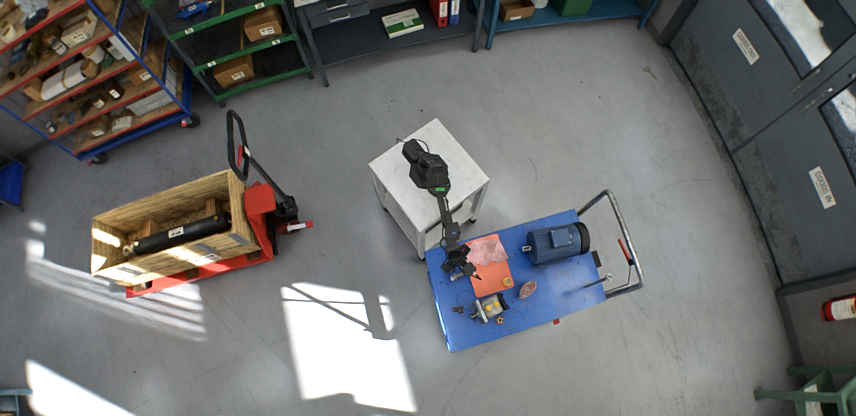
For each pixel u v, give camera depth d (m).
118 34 1.863
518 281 1.857
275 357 2.468
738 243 2.663
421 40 2.983
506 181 2.837
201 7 2.219
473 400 2.380
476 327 1.794
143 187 2.869
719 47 2.659
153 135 3.024
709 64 2.838
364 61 3.190
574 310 1.808
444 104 3.044
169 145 2.985
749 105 2.534
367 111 3.032
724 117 2.851
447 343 2.297
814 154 2.021
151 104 2.621
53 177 2.931
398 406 2.374
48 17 1.519
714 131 2.982
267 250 2.451
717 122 2.954
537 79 3.121
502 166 2.874
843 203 1.843
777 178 2.424
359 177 2.858
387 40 2.987
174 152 2.962
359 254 2.684
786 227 2.415
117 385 2.368
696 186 2.819
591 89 3.096
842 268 1.913
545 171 2.860
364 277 2.635
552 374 2.418
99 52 2.085
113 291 2.595
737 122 2.715
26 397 2.280
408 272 2.643
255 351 2.479
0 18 1.576
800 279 2.331
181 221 2.530
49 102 2.051
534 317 1.803
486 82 3.109
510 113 3.016
